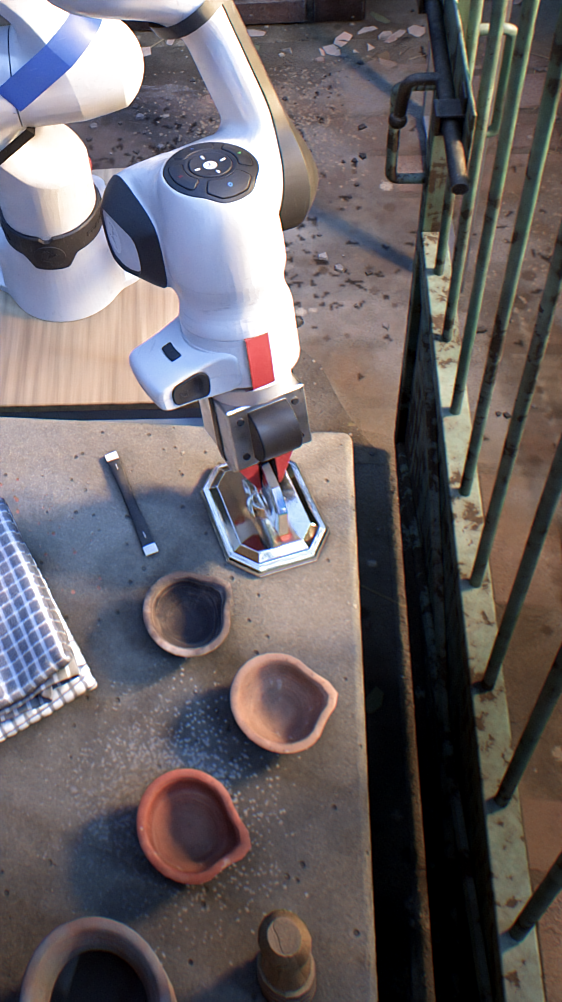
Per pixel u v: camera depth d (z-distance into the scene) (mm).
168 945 790
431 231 1446
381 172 2365
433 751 1463
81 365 1283
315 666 900
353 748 854
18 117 1111
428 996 1404
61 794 871
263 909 794
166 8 857
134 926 802
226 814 816
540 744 1579
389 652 1698
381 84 2548
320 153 2437
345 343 2091
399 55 2603
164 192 808
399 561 1789
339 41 2675
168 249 828
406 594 1672
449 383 1289
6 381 1288
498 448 1889
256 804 840
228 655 919
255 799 843
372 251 2226
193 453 1053
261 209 792
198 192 788
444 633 1328
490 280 2125
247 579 960
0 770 892
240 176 792
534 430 1899
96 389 1257
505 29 1207
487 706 1048
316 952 771
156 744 883
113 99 1100
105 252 1298
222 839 817
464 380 1210
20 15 1047
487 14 2642
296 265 2239
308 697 872
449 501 1196
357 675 890
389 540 1815
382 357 2055
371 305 2138
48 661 872
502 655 995
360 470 1910
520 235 884
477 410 1077
